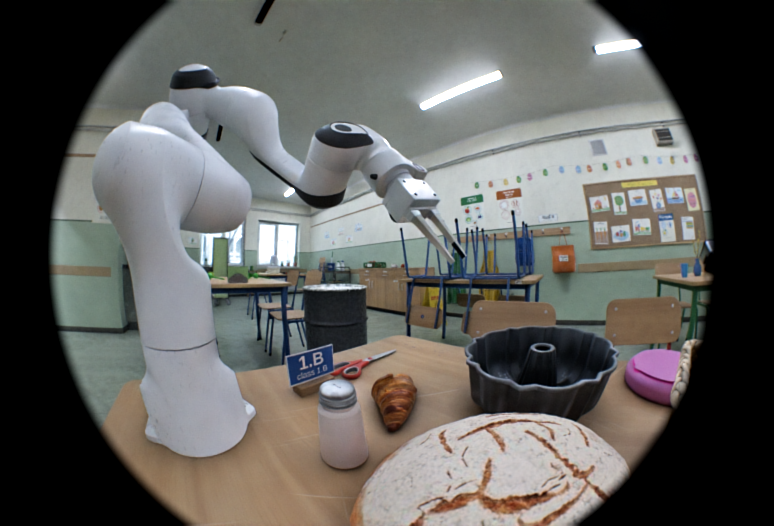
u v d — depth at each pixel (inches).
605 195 72.16
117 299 51.89
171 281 6.15
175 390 5.41
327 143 13.22
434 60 69.72
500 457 3.57
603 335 60.57
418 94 94.77
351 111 109.55
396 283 157.44
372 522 2.60
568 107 76.48
